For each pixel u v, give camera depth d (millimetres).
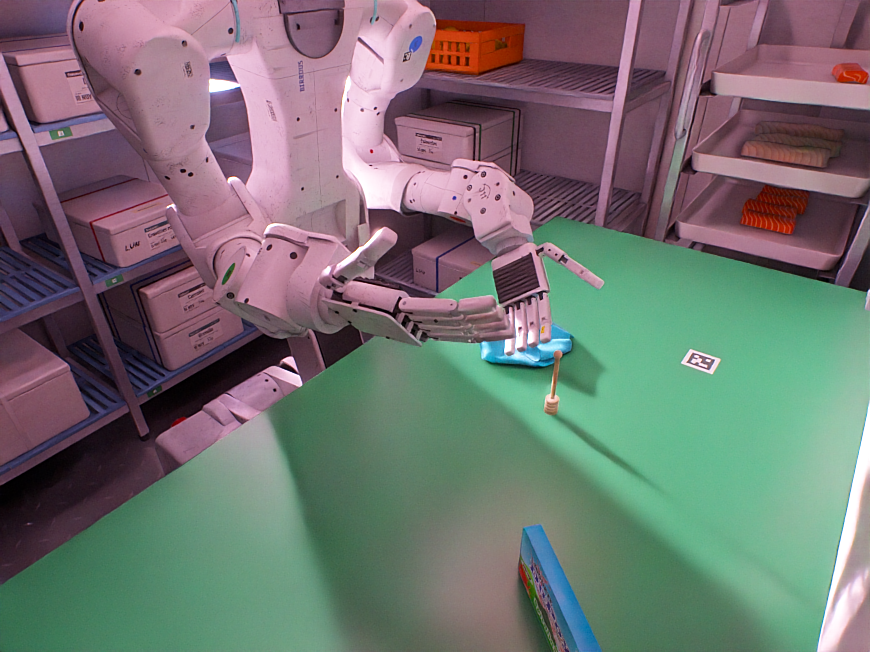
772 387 895
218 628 587
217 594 619
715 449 786
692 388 896
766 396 877
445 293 1157
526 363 942
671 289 1157
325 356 1069
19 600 616
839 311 1077
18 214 1770
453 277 2171
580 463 769
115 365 1671
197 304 1847
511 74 1805
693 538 668
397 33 906
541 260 886
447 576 632
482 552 657
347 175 966
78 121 1387
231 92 1694
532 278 856
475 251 2224
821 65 1506
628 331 1032
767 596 607
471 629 582
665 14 1767
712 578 625
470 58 1774
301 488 740
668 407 860
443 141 1906
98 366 1891
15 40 1499
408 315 504
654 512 700
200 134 748
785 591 612
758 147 1395
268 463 777
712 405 862
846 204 1601
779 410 850
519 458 778
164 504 722
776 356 962
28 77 1293
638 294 1142
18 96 1273
